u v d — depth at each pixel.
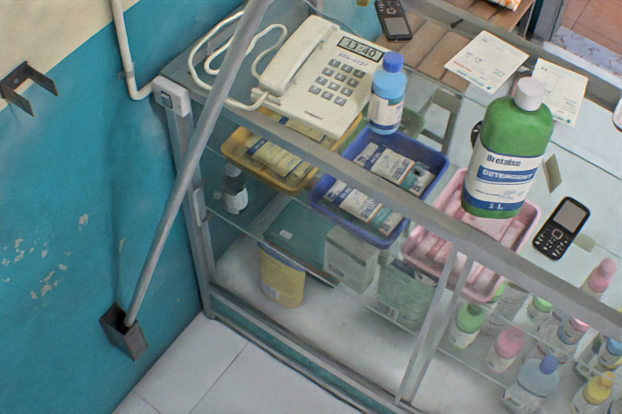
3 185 1.039
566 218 1.057
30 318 1.270
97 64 1.107
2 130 0.981
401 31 1.299
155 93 1.241
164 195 1.512
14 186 1.065
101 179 1.277
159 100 1.255
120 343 1.551
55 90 0.941
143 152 1.359
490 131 0.926
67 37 1.011
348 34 1.234
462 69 1.265
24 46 0.938
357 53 1.209
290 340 1.737
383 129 1.144
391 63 1.046
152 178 1.436
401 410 1.641
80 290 1.388
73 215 1.250
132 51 1.172
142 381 1.857
